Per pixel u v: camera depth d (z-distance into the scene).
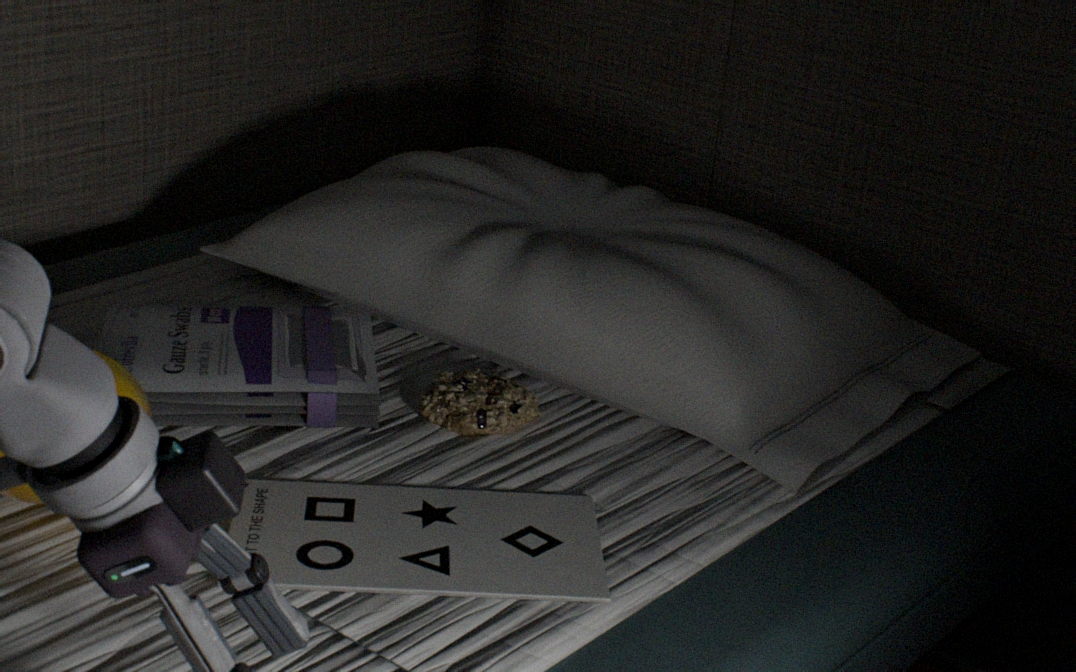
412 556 0.858
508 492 0.929
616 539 0.898
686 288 1.058
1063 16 1.266
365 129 1.518
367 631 0.798
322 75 1.455
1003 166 1.324
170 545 0.597
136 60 1.294
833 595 0.876
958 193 1.353
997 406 1.109
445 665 0.778
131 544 0.593
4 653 0.758
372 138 1.529
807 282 1.109
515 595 0.833
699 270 1.086
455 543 0.873
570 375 1.045
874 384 1.076
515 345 1.070
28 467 0.602
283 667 0.766
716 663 0.806
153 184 1.344
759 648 0.823
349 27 1.463
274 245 1.173
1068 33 1.267
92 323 1.096
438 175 1.210
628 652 0.807
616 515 0.922
